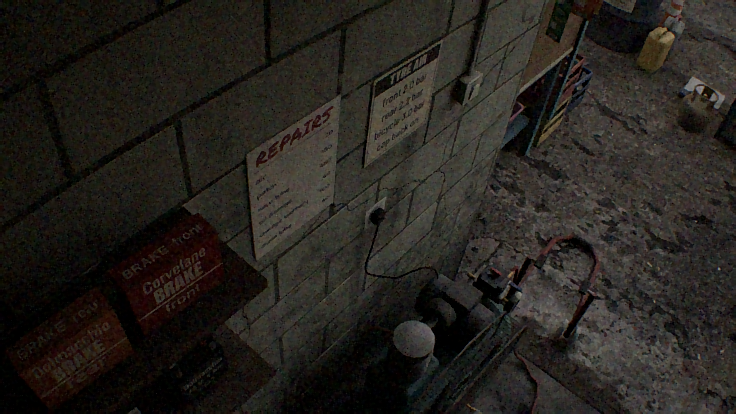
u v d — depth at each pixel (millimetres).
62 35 618
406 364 1667
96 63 685
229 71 893
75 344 699
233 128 982
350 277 1809
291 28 944
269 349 1644
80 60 662
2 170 652
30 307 816
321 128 1190
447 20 1341
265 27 899
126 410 1068
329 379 2266
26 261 765
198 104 884
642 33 4308
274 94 1016
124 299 777
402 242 1998
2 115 610
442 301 1725
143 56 741
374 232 1750
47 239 778
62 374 711
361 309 2069
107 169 804
